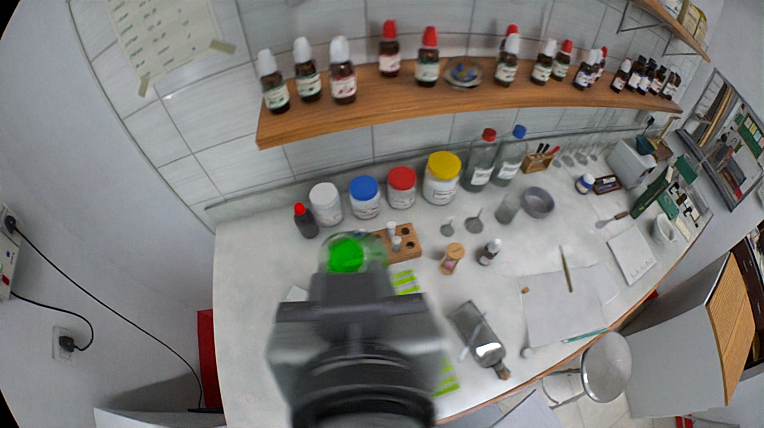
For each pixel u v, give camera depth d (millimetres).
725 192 590
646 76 440
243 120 433
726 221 588
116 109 273
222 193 560
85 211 377
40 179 208
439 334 125
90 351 334
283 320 133
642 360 874
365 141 581
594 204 681
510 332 488
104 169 341
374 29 372
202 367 952
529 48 461
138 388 483
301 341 116
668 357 693
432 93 361
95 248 487
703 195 743
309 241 603
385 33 324
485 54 460
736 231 515
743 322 376
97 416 200
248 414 374
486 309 518
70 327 283
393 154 641
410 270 566
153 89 295
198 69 314
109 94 243
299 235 611
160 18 209
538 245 603
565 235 619
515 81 404
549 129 718
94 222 420
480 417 1003
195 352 949
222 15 262
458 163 591
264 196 601
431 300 531
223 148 464
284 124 319
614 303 504
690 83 638
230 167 510
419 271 568
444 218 644
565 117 687
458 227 631
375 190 576
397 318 138
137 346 580
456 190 694
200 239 665
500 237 616
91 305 413
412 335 124
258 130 314
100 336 408
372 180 592
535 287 541
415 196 681
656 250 583
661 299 1142
